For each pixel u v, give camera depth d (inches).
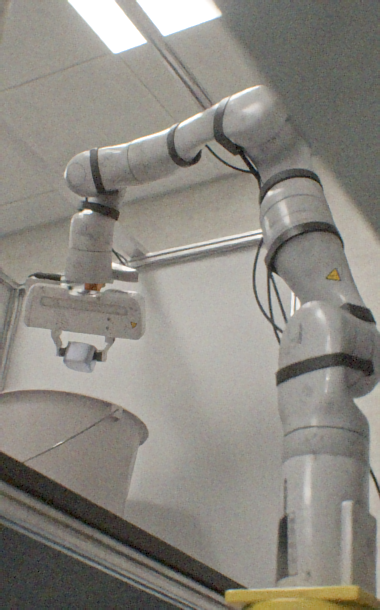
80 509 42.50
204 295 74.28
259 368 68.60
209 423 68.50
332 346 41.30
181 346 73.04
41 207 172.56
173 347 73.38
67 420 58.87
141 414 71.87
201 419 69.00
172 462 68.49
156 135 58.03
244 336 70.57
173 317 74.78
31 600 59.34
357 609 35.48
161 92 142.89
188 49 134.61
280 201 48.66
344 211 143.74
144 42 133.40
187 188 162.87
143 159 58.03
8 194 170.00
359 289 135.92
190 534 65.05
